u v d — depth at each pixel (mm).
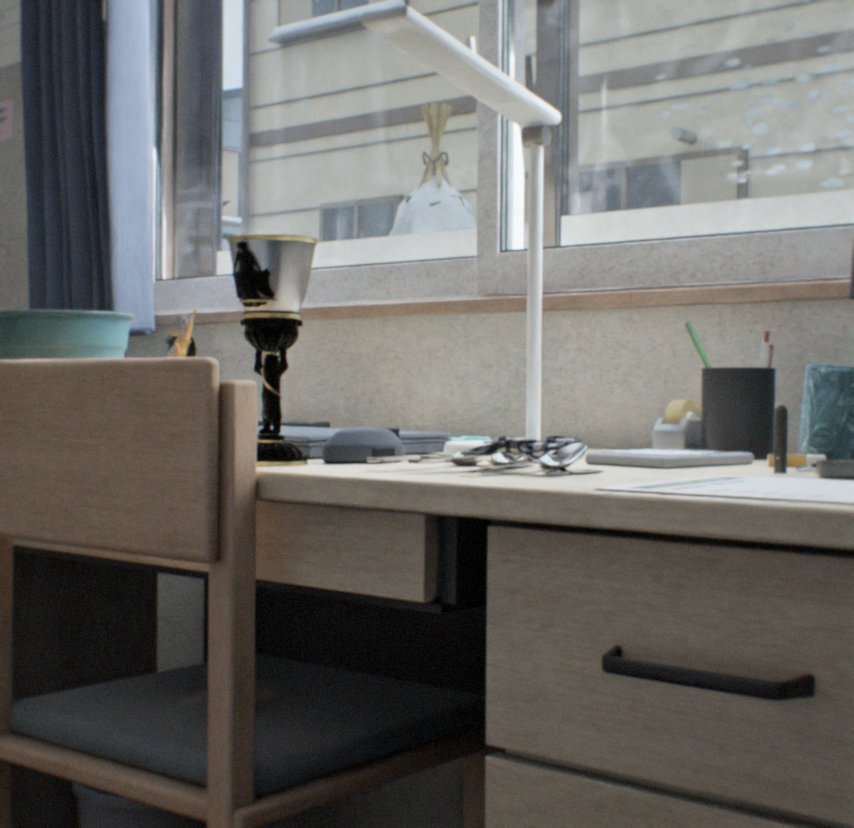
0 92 2605
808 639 889
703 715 939
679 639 951
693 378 1635
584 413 1737
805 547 910
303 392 2070
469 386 1860
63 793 1960
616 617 985
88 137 2246
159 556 1194
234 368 2173
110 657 2021
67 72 2275
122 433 1221
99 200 2230
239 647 1167
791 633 896
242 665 1170
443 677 1816
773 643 905
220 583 1167
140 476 1205
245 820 1163
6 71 2591
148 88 2151
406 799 1939
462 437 1728
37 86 2361
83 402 1257
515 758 1057
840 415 1312
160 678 1554
